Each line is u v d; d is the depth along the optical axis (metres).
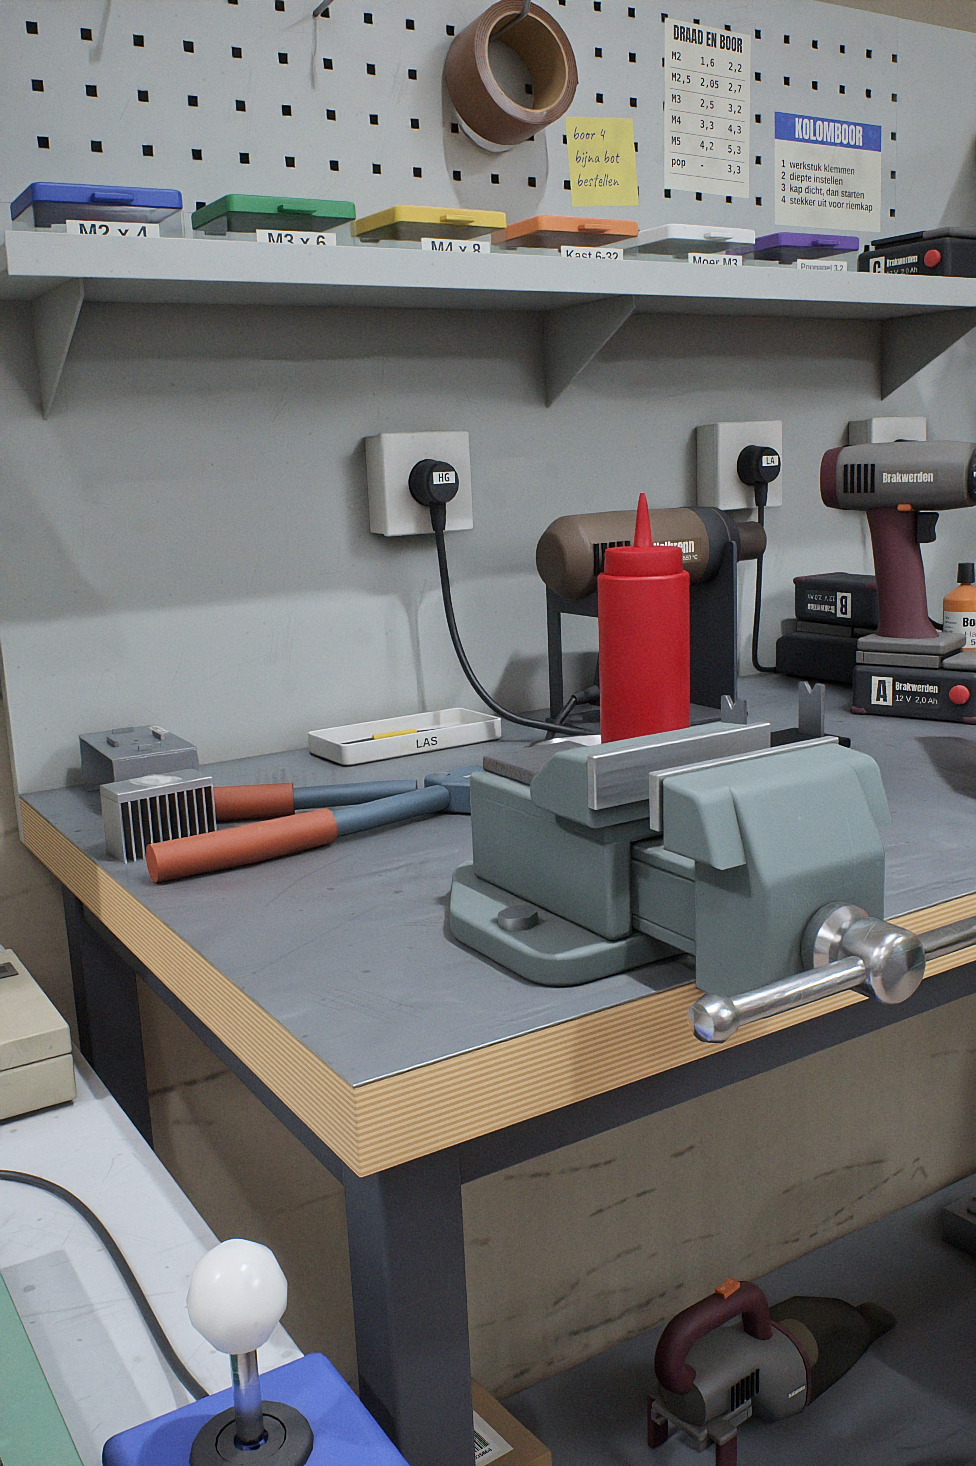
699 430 1.272
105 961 0.986
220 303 1.007
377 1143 0.514
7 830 1.010
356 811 0.829
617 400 1.223
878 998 0.492
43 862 0.944
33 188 0.822
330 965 0.626
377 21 1.045
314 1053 0.536
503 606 1.191
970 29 1.426
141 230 0.857
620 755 0.565
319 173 1.039
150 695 1.030
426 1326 0.572
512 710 1.213
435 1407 0.582
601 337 1.101
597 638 1.252
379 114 1.058
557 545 1.071
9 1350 0.453
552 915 0.634
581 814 0.574
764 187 1.278
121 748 0.933
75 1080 0.782
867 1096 1.602
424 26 1.067
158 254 0.834
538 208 1.148
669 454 1.265
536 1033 0.548
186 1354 0.535
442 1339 0.578
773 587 1.362
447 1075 0.527
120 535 0.999
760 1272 1.547
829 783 0.534
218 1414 0.453
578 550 1.063
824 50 1.292
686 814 0.511
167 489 1.013
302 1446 0.437
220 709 1.062
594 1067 0.568
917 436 1.391
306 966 0.626
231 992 0.616
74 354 0.961
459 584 1.163
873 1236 1.547
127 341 0.980
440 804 0.871
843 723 1.110
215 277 0.855
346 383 1.078
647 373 1.237
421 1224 0.562
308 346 1.056
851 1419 1.258
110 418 0.982
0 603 0.960
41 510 0.965
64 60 0.927
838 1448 1.222
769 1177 1.530
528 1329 1.368
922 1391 1.290
